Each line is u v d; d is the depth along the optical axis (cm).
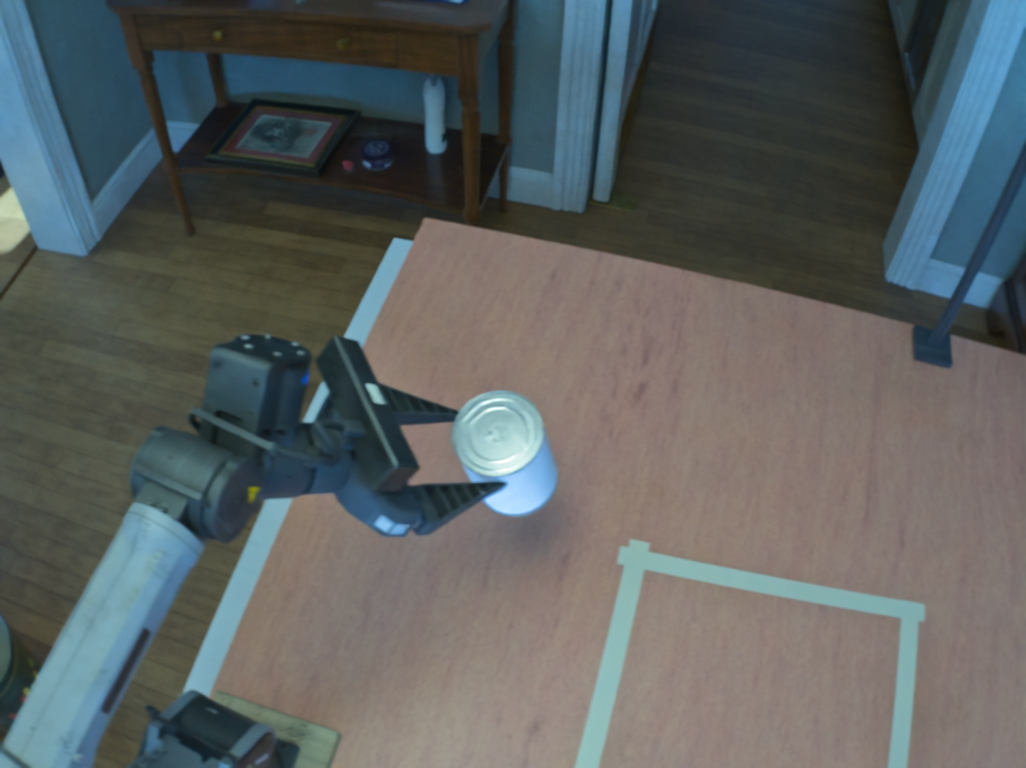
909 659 89.8
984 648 90.2
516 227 235.1
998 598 94.0
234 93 234.3
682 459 105.8
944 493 103.1
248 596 93.9
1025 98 172.4
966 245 211.2
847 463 105.7
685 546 98.7
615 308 120.1
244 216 237.0
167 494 52.6
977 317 221.3
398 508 66.2
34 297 218.5
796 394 112.0
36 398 198.0
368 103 227.6
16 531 175.8
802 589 95.4
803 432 108.4
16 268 225.5
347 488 66.7
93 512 179.9
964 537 99.2
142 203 241.1
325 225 234.7
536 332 117.2
